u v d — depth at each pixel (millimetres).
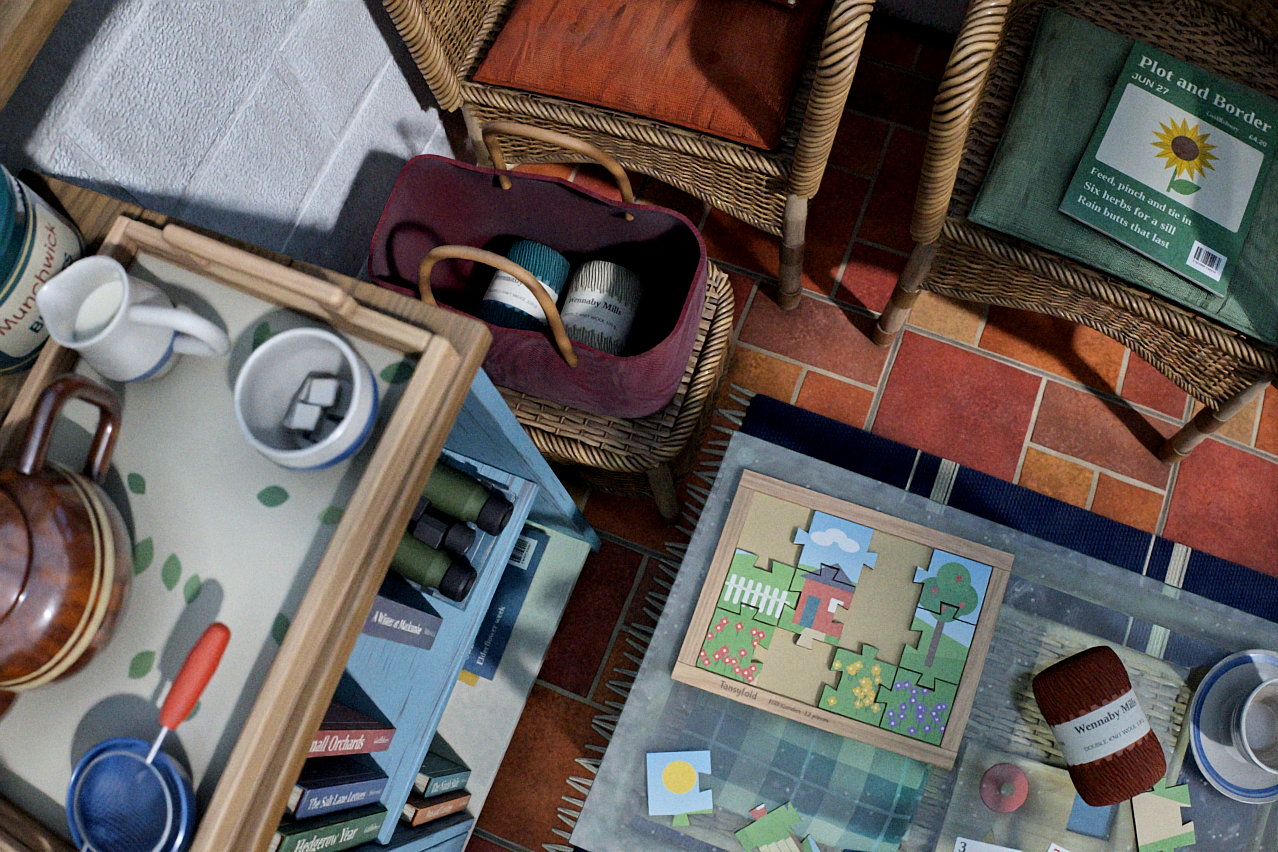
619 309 1099
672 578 1378
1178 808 818
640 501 1413
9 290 591
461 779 1202
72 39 721
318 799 753
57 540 511
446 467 946
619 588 1380
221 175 982
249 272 597
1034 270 1083
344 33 1090
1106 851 1079
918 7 1565
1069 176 1052
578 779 1306
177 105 875
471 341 634
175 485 615
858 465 1394
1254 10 1113
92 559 525
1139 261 1018
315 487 606
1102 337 1423
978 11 859
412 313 644
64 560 510
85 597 518
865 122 1560
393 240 1044
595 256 1178
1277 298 994
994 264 1123
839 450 1403
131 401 635
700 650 904
